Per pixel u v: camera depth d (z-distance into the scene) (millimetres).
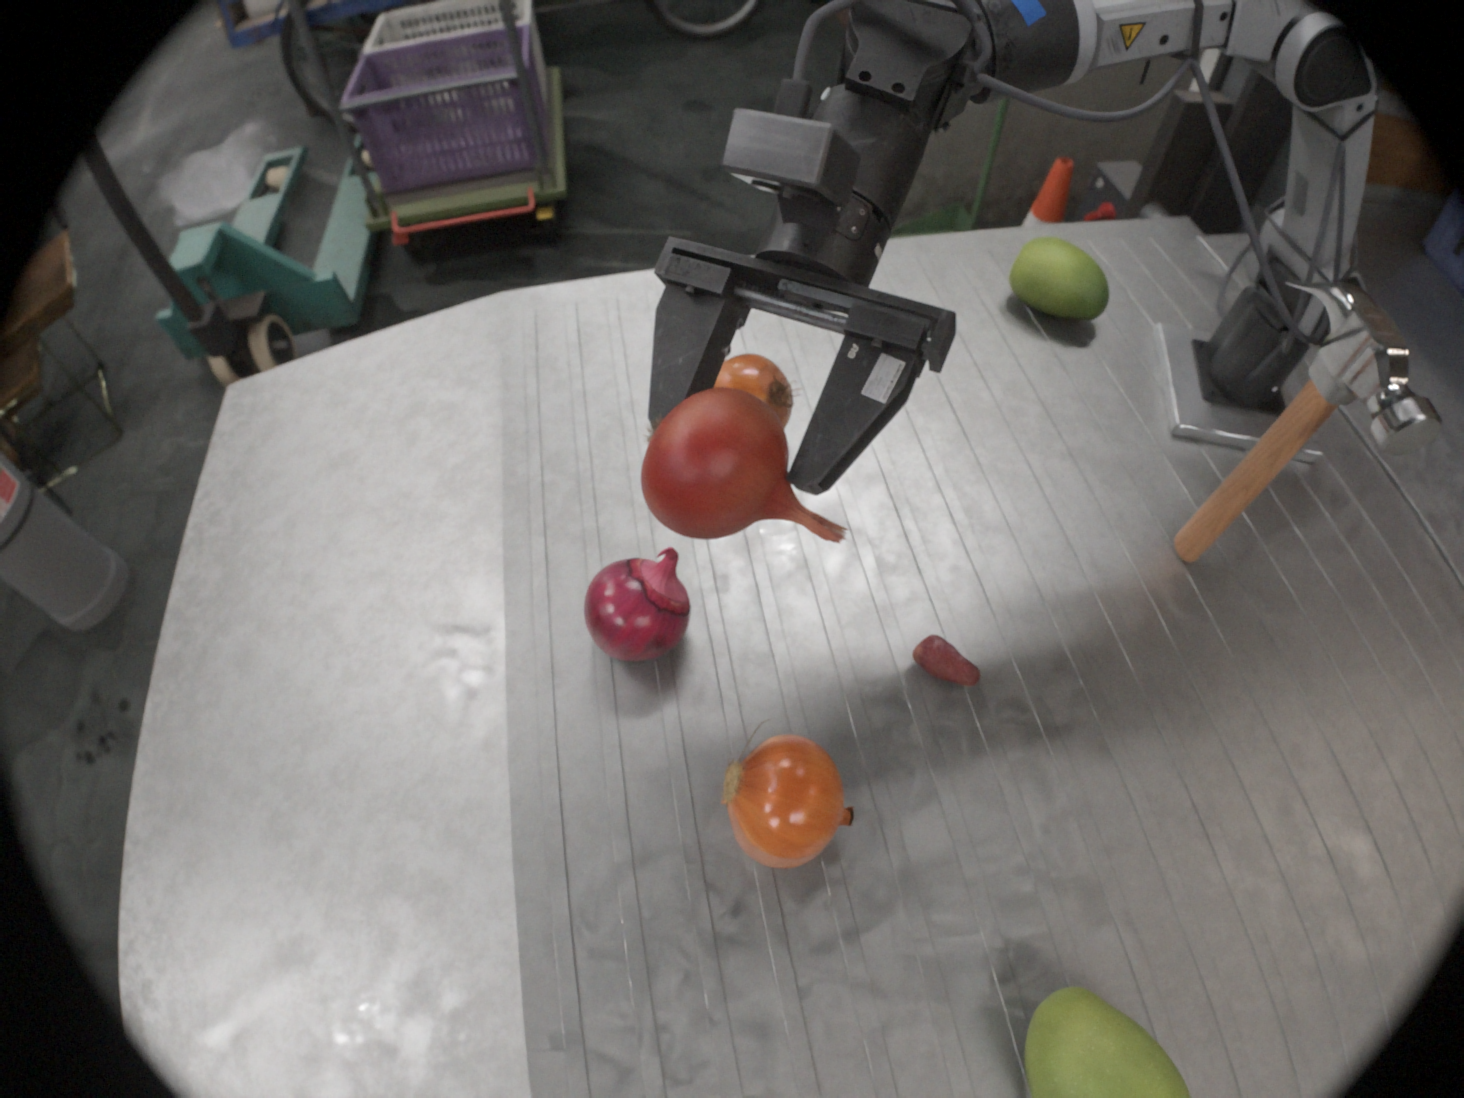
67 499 1606
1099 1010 354
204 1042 408
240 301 1643
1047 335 710
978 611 544
